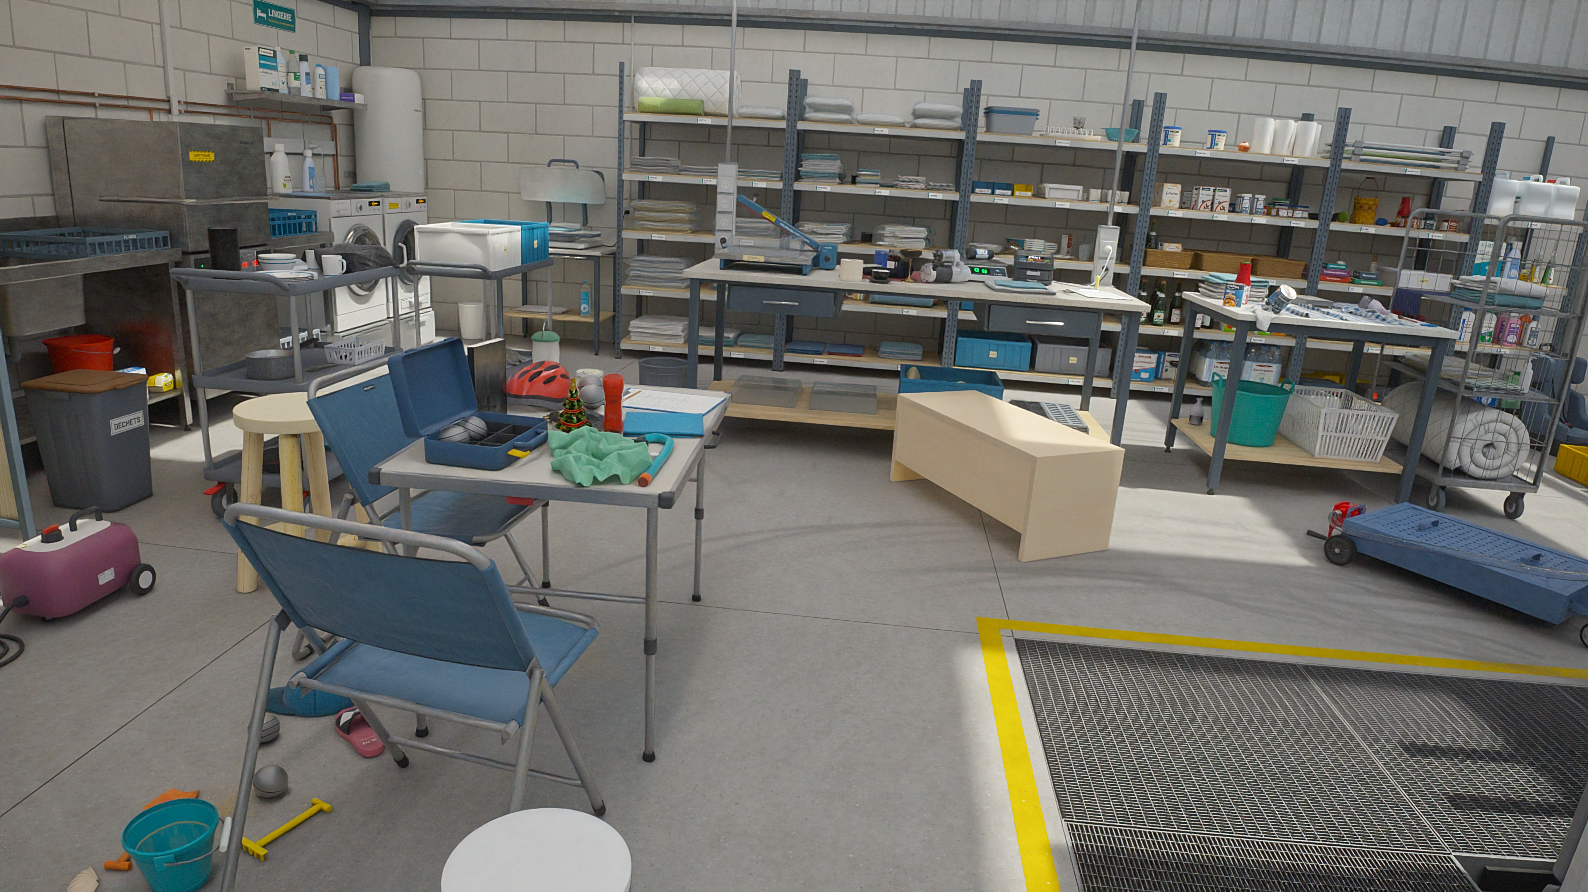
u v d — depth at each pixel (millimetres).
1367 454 4475
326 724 2251
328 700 2282
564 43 6789
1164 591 3338
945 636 2913
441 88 6973
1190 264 6496
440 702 1666
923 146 6732
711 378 6322
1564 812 2156
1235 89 6394
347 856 1825
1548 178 6312
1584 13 6032
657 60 6757
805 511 3929
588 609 2944
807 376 6571
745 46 6667
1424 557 3416
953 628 2969
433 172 7159
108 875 1711
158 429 4478
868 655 2768
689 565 3322
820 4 6579
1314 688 2708
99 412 3301
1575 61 6124
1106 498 3622
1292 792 2212
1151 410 6198
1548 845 2035
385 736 2016
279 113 5945
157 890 1658
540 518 3668
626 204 7074
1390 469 4390
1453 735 2482
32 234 4013
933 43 6527
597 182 6805
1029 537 3509
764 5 6620
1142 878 1916
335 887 1742
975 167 6733
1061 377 6478
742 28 6634
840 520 3850
